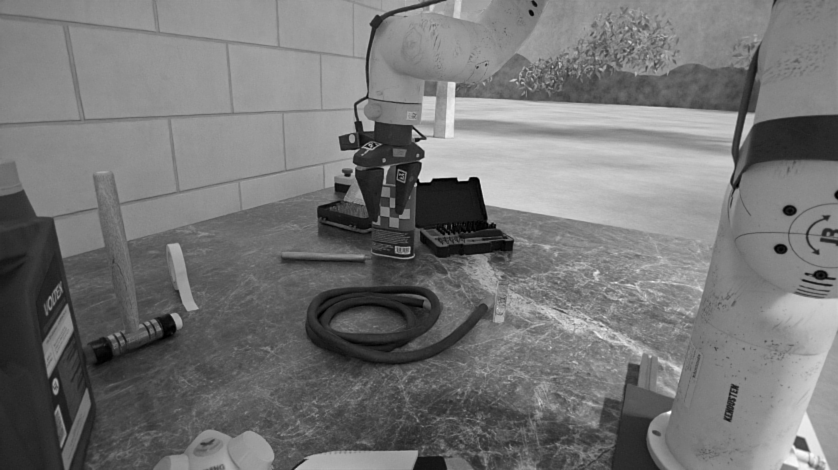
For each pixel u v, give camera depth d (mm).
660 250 1089
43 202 912
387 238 970
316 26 1525
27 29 837
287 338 654
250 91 1330
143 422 482
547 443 476
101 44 955
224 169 1297
